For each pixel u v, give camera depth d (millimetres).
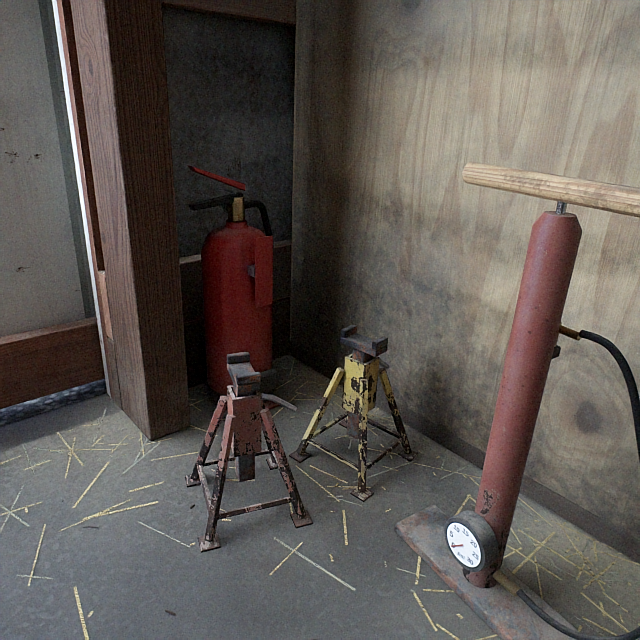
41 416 1083
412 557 790
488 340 907
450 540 709
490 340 904
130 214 847
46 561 754
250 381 755
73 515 837
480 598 711
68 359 1107
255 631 670
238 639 659
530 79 751
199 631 666
